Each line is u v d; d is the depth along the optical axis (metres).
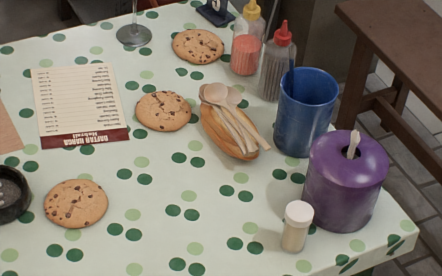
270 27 2.694
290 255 1.386
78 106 1.582
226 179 1.489
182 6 1.817
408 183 2.542
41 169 1.469
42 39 1.705
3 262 1.331
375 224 1.446
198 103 1.615
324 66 2.729
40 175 1.460
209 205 1.445
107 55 1.688
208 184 1.477
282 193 1.477
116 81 1.638
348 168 1.355
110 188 1.453
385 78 2.861
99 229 1.391
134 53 1.699
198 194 1.460
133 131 1.550
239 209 1.444
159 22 1.773
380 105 2.522
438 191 2.530
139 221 1.409
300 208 1.346
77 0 2.842
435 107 2.124
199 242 1.389
